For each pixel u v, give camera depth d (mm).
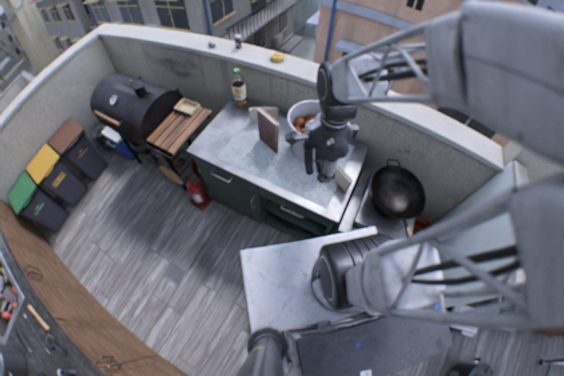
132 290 1734
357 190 1523
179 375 1283
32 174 1612
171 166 1882
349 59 309
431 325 368
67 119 1939
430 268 222
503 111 100
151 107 1420
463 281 163
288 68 1388
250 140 1487
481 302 1630
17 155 1545
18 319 762
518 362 1224
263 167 1389
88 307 1345
